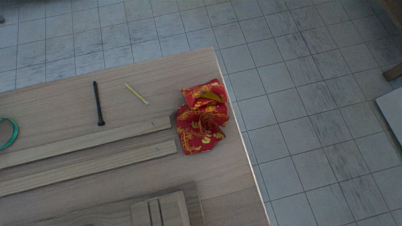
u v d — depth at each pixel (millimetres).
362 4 1581
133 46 1489
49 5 1626
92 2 1630
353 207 1125
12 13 1605
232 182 386
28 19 1584
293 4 1592
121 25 1552
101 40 1510
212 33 1516
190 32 1522
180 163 399
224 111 378
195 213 352
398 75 1291
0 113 439
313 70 1403
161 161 401
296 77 1388
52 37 1526
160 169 396
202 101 386
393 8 1251
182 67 468
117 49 1483
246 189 382
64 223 350
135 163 399
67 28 1550
